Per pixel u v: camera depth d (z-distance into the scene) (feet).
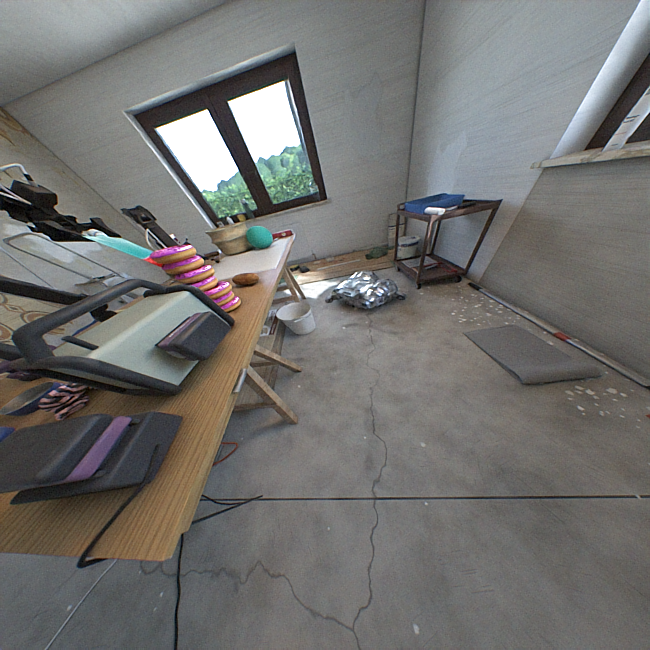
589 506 1.726
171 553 0.591
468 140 4.055
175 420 0.916
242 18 4.268
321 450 2.574
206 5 4.082
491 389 2.736
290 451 2.648
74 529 0.678
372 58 4.768
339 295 5.301
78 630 1.786
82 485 0.630
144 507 0.687
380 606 1.550
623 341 2.553
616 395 2.356
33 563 2.262
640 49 2.048
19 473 0.536
